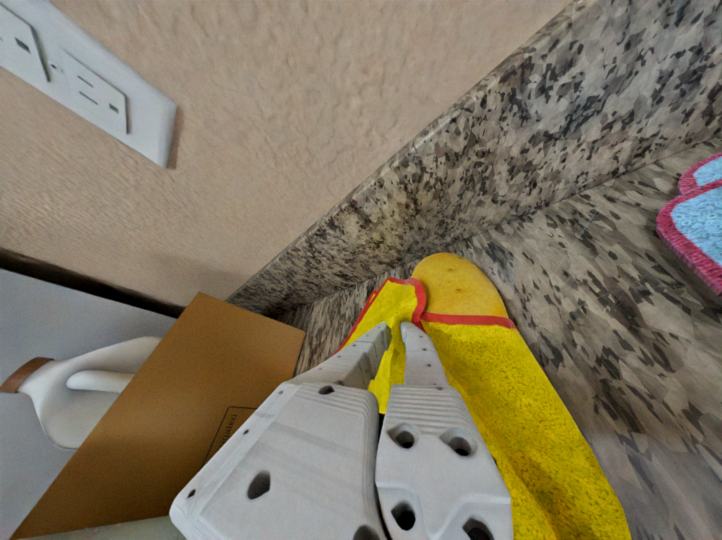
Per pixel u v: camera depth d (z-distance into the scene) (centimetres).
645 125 10.0
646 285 9.2
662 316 8.4
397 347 10.6
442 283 11.5
